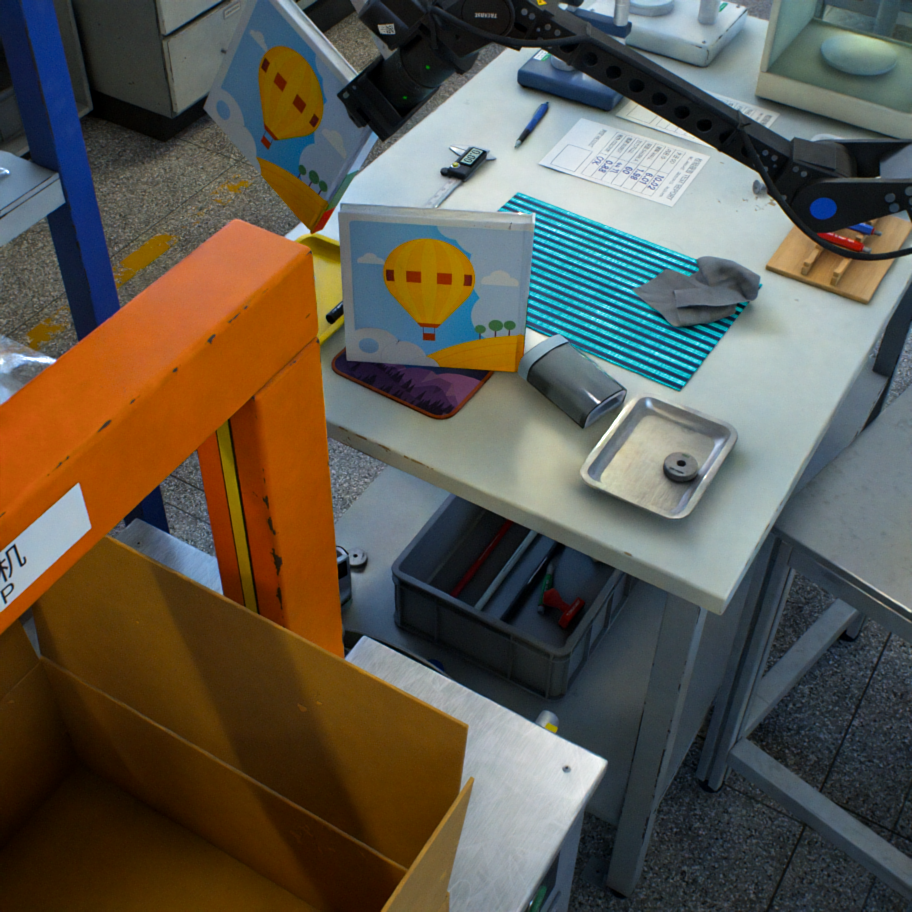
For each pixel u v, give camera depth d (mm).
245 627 879
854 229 1717
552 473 1421
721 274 1643
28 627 1297
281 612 1063
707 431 1464
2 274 2906
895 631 1526
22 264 2933
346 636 1526
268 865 1086
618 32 1914
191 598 896
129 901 1093
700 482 1395
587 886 1902
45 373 782
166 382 786
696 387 1525
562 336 1526
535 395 1510
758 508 1390
